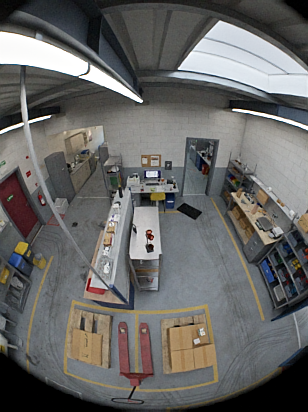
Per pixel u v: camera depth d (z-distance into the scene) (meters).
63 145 4.781
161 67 1.347
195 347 0.948
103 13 0.195
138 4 0.171
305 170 1.655
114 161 3.757
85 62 0.292
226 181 4.796
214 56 1.243
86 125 3.597
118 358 0.976
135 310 1.924
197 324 1.399
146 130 3.802
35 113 2.214
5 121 1.364
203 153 6.092
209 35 0.765
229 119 3.595
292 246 1.547
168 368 0.782
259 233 2.356
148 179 4.667
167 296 2.194
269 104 1.814
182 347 0.953
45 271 2.300
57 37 0.121
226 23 0.466
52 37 0.111
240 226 3.417
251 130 3.387
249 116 3.338
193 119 3.640
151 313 1.881
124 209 1.974
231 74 1.375
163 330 1.492
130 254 1.547
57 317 1.431
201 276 2.533
